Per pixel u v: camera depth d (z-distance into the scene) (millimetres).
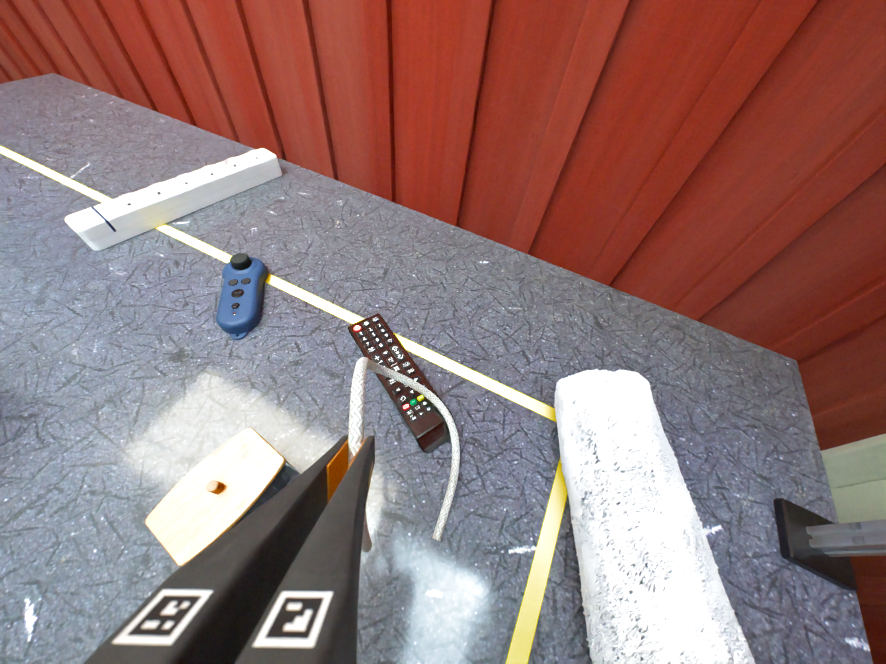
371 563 277
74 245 476
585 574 247
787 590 291
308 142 719
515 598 271
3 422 317
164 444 319
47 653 225
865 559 577
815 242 418
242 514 232
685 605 203
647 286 575
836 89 324
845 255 412
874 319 433
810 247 424
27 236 479
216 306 431
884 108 311
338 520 101
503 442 353
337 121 644
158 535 218
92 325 395
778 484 351
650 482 247
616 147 452
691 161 412
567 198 535
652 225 488
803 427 399
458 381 395
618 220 520
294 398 362
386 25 471
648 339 466
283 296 453
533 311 479
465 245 562
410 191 680
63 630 233
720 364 450
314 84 594
